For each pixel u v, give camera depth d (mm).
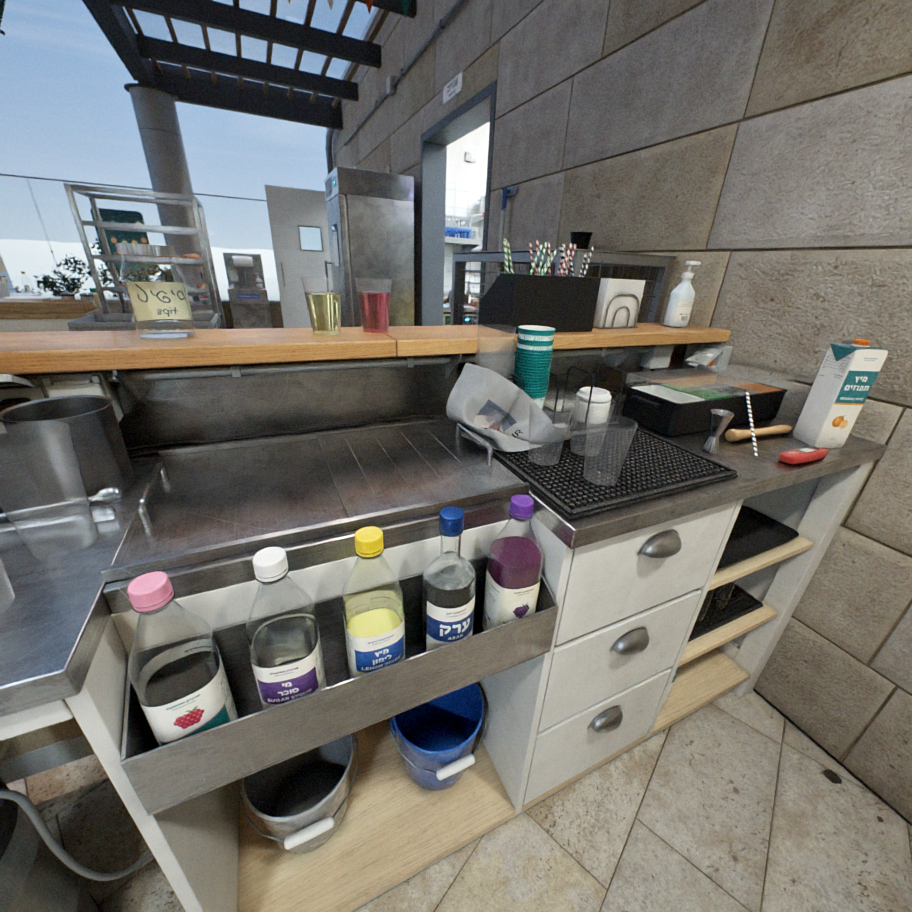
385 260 3353
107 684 427
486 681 977
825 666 1153
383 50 3546
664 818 1021
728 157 1191
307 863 834
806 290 1068
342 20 3245
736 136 1169
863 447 937
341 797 837
